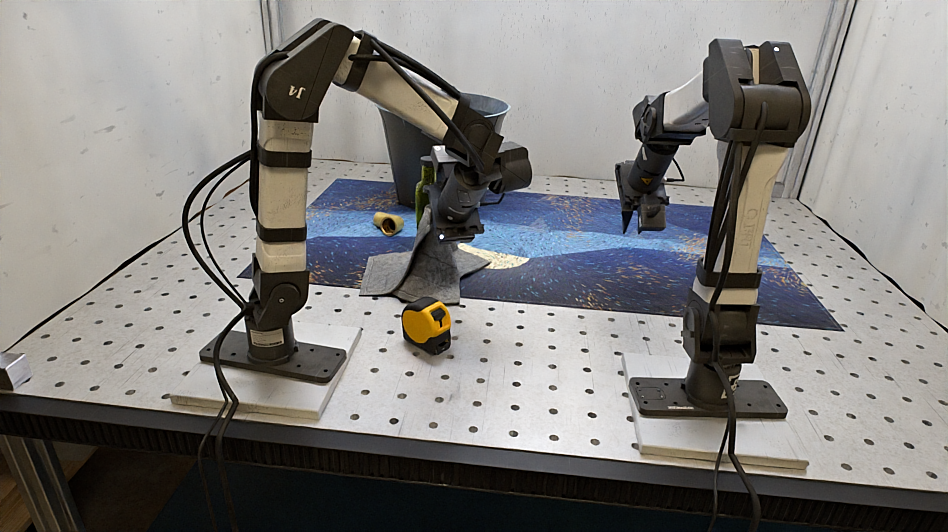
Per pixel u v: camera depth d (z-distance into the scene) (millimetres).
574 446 729
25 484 869
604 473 695
